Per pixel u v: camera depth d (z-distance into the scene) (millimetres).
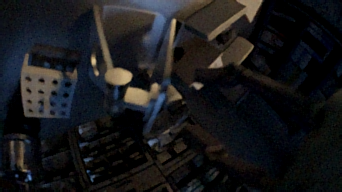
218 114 2537
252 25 389
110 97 90
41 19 85
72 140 938
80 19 125
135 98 98
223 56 408
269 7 727
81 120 262
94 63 143
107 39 170
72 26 125
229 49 399
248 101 2474
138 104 94
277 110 2087
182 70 306
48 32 105
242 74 55
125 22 167
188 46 297
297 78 833
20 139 99
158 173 933
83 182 717
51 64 138
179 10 205
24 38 80
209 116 2452
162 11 190
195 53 297
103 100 266
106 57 97
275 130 1982
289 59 847
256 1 278
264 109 2110
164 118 915
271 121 2031
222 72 68
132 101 94
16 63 88
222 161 61
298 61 746
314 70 838
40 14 79
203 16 213
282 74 1005
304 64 689
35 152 121
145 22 186
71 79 145
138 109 97
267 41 993
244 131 2340
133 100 95
